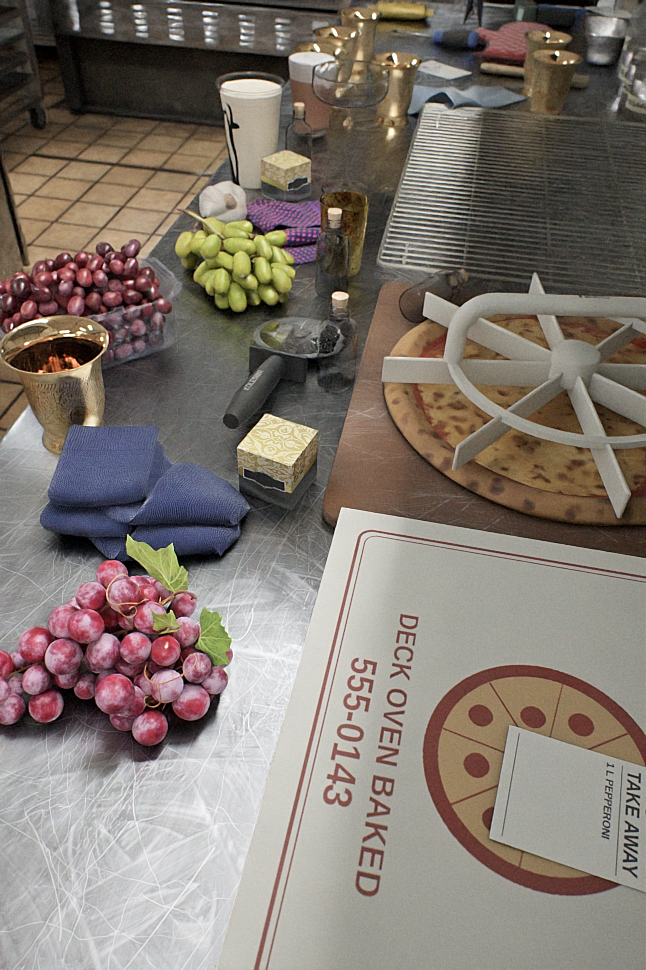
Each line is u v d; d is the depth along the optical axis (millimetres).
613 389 716
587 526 645
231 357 830
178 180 3338
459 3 3178
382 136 1328
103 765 494
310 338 849
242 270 850
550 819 432
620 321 803
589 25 1749
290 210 1079
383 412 748
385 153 1271
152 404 766
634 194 1133
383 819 430
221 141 3687
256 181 1142
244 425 747
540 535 636
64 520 617
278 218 1060
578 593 551
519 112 1377
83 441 655
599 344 761
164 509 605
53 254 2820
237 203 1036
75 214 3065
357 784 444
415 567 564
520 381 747
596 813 435
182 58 3671
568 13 1898
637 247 1008
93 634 475
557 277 938
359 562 566
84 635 473
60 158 3479
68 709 522
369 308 913
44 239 2903
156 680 486
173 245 1012
